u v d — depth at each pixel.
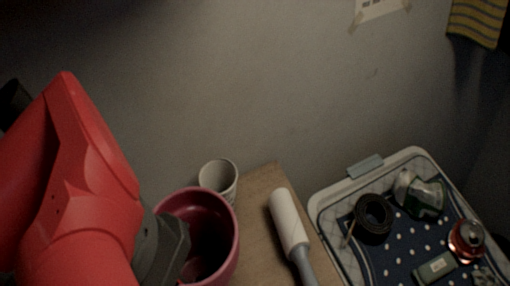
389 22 0.650
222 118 0.605
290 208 0.579
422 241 0.643
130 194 0.199
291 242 0.543
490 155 1.237
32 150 0.197
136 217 0.207
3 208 0.191
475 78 0.936
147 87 0.507
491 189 1.267
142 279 0.299
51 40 0.401
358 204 0.661
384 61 0.709
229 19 0.504
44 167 0.201
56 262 0.146
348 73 0.681
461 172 1.304
